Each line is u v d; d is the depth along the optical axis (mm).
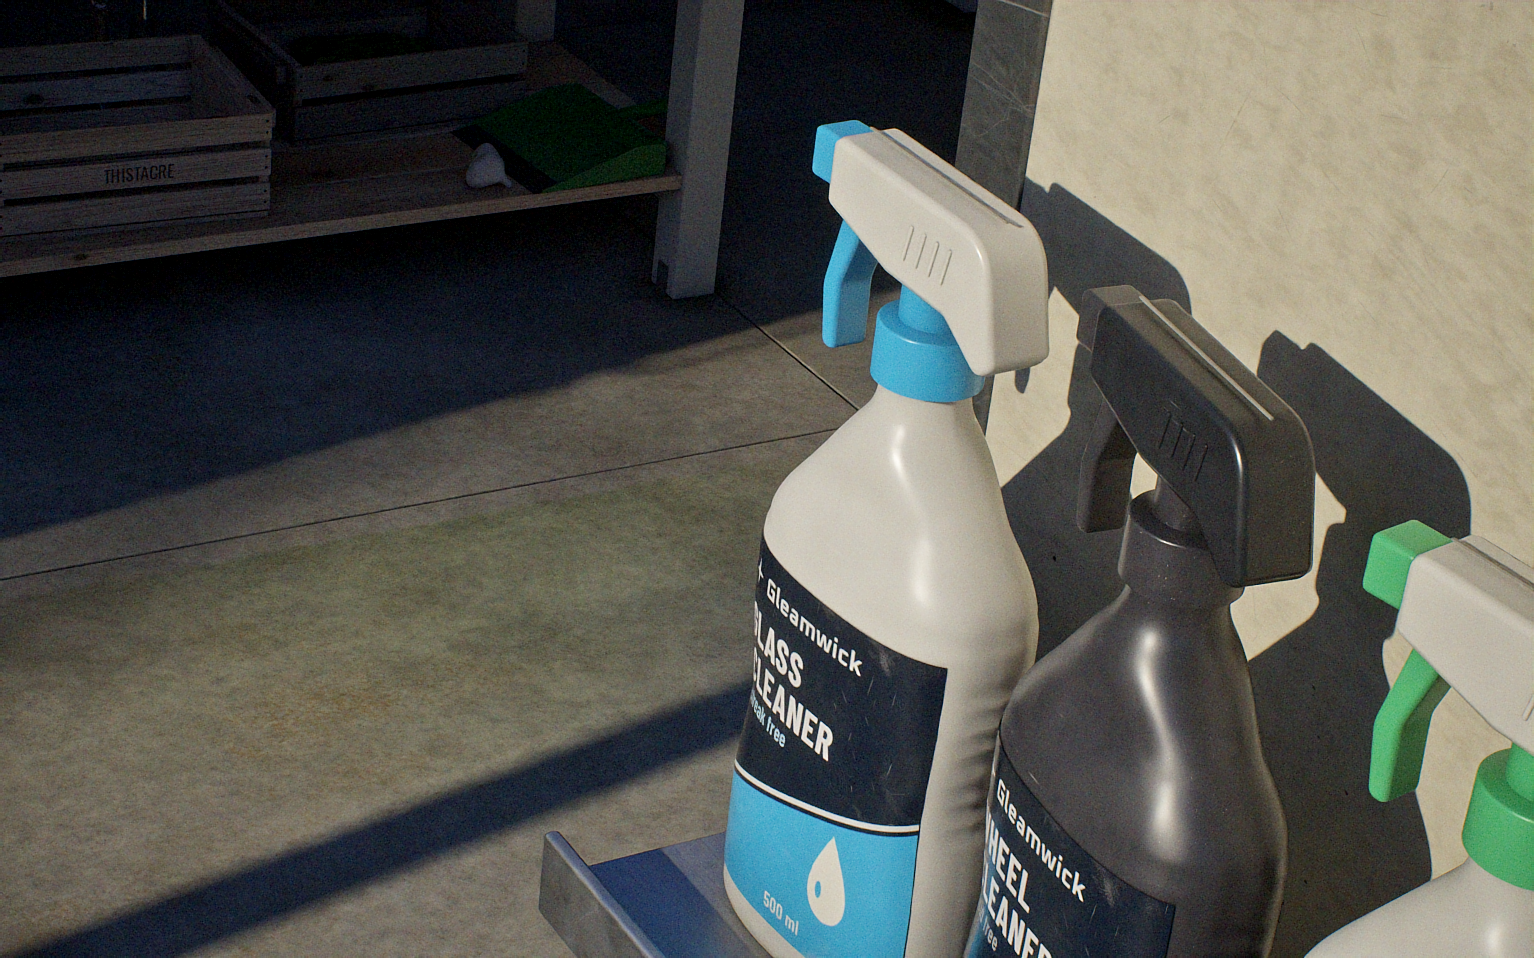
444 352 4304
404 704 3502
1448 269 839
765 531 968
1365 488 882
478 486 3972
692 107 4395
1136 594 822
